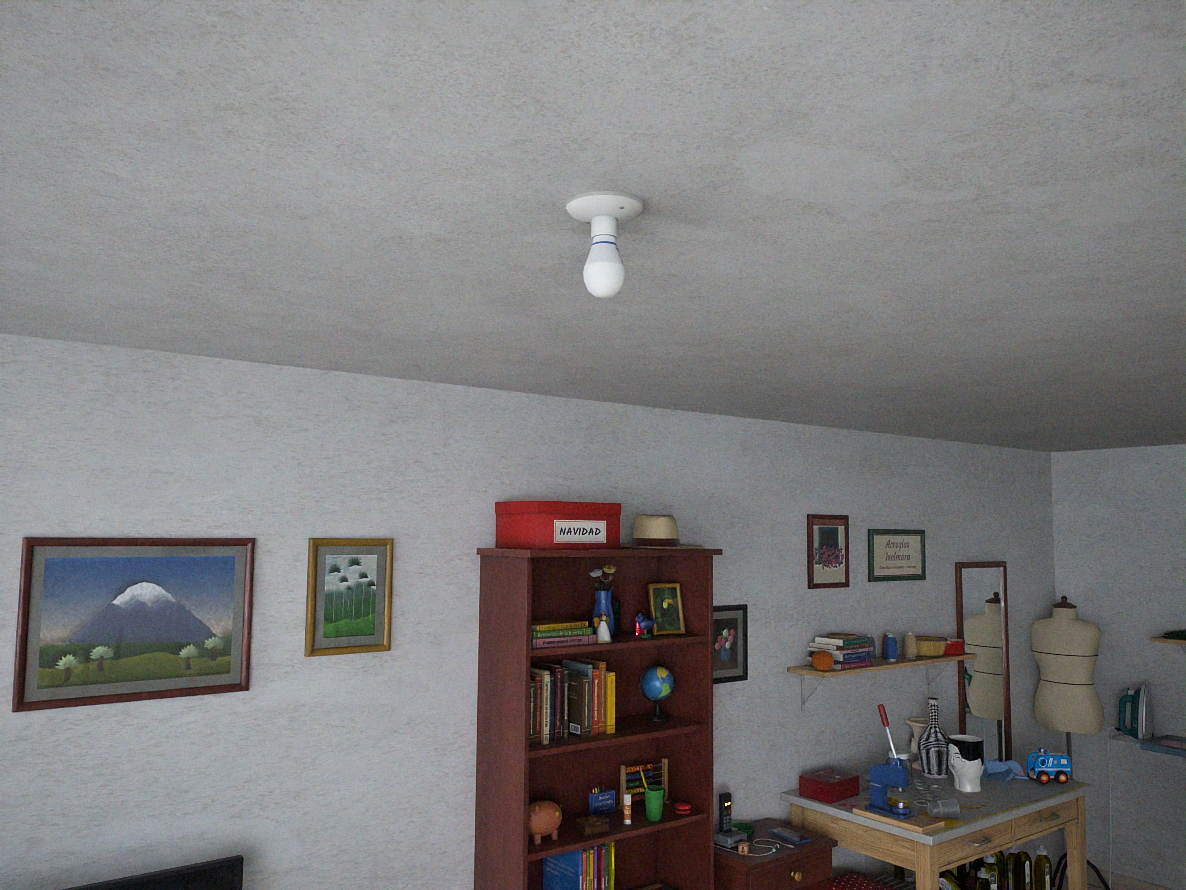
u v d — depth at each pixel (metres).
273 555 2.688
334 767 2.753
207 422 2.603
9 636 2.291
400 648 2.903
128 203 1.384
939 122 1.087
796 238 1.520
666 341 2.350
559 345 2.412
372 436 2.893
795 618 3.992
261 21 0.884
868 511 4.339
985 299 1.902
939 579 4.641
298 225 1.477
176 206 1.395
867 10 0.856
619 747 3.362
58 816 2.328
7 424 2.318
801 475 4.075
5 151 1.196
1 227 1.500
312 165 1.233
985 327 2.159
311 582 2.726
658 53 0.936
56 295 1.938
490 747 2.955
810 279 1.764
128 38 0.917
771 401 3.403
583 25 0.886
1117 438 4.582
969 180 1.264
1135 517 4.994
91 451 2.425
